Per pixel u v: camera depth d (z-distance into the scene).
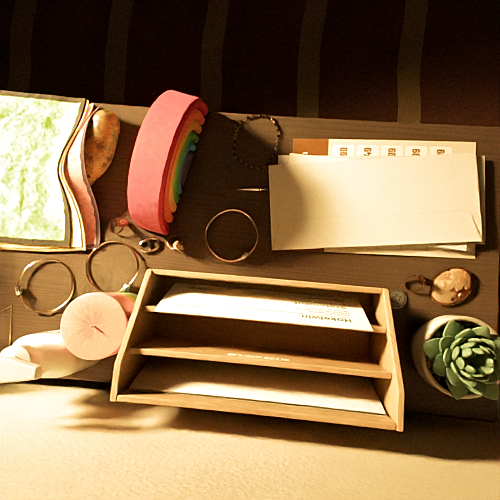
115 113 0.576
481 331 0.451
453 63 1.376
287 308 0.478
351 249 0.542
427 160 0.539
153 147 0.472
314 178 0.546
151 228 0.537
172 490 0.298
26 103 0.576
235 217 0.555
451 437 0.485
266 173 0.559
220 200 0.558
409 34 1.393
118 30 1.443
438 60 1.380
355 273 0.540
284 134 0.562
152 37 1.435
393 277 0.538
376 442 0.441
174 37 1.431
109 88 1.424
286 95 1.393
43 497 0.277
